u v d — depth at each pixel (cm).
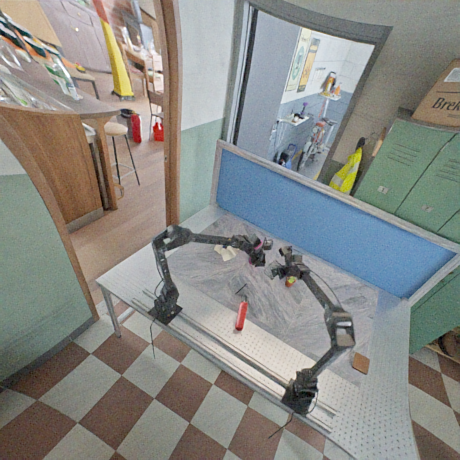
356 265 199.9
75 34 631.1
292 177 181.2
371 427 124.7
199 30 166.6
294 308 167.8
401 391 141.6
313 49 368.7
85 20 641.6
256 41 209.4
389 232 173.7
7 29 373.3
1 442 155.5
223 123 242.5
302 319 162.8
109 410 164.7
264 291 172.7
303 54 342.0
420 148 145.9
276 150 435.9
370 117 188.9
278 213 207.8
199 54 173.4
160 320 137.8
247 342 143.3
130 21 716.9
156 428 162.9
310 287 116.6
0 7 449.9
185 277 166.9
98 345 191.8
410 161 151.4
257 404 186.7
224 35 188.6
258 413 182.3
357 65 586.5
